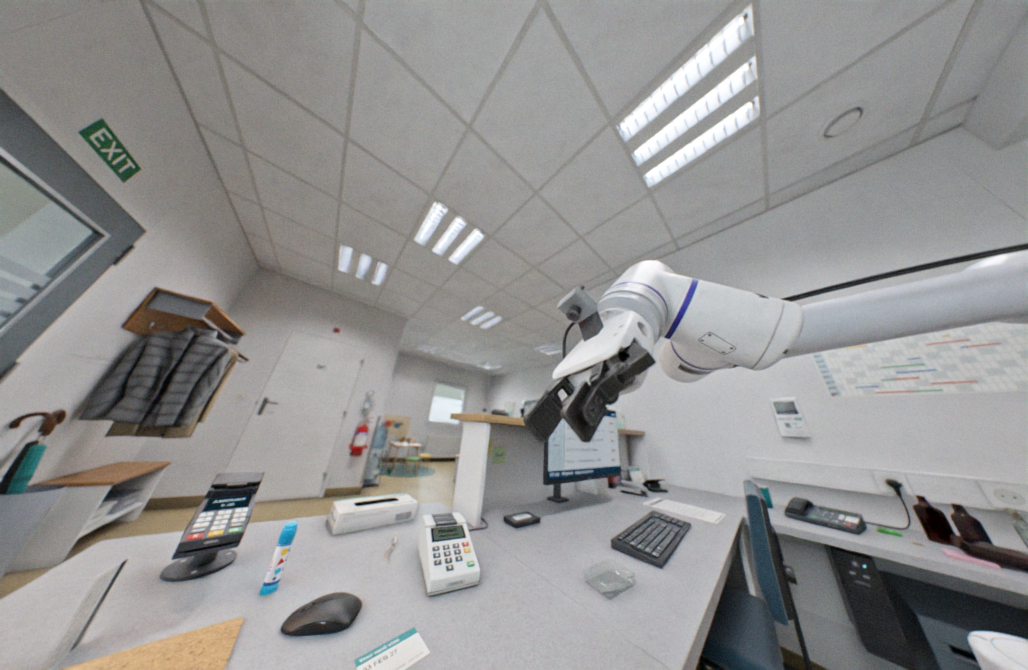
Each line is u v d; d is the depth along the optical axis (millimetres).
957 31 776
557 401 234
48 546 1123
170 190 1309
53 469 1222
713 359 312
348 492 2742
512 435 1036
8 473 987
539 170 1457
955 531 770
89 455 1410
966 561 596
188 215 1495
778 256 1424
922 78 893
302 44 974
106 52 839
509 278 2596
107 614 277
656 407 1733
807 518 868
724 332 270
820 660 888
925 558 606
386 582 407
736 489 1257
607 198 1595
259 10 885
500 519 756
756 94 1010
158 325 1569
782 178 1334
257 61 1030
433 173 1523
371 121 1252
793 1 769
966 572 558
